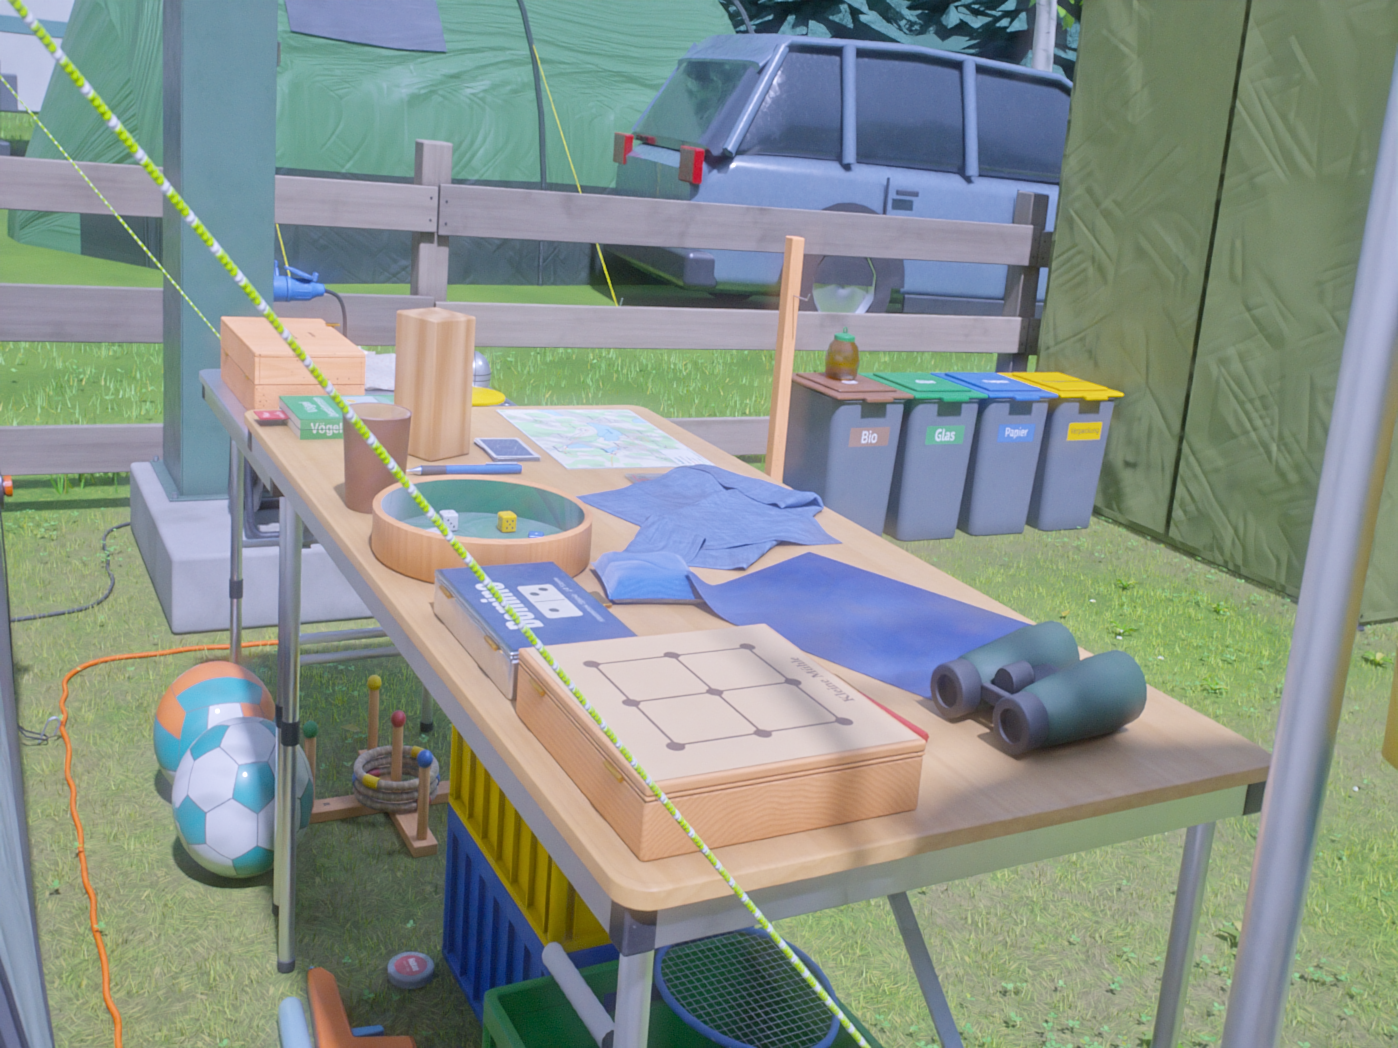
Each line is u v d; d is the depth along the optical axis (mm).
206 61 3220
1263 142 4231
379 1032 1848
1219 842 2672
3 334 3552
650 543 1458
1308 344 4126
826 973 2125
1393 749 551
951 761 1046
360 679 2953
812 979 685
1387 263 503
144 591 3290
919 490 4326
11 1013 525
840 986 2098
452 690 1094
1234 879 2541
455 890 2011
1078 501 4682
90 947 1990
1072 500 4666
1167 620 3905
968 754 1061
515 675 1060
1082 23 4868
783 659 1067
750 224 4557
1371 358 510
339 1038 1802
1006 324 5188
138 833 2288
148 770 2489
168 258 3463
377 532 1325
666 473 1707
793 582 1398
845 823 937
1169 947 1171
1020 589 4029
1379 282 505
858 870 926
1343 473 520
